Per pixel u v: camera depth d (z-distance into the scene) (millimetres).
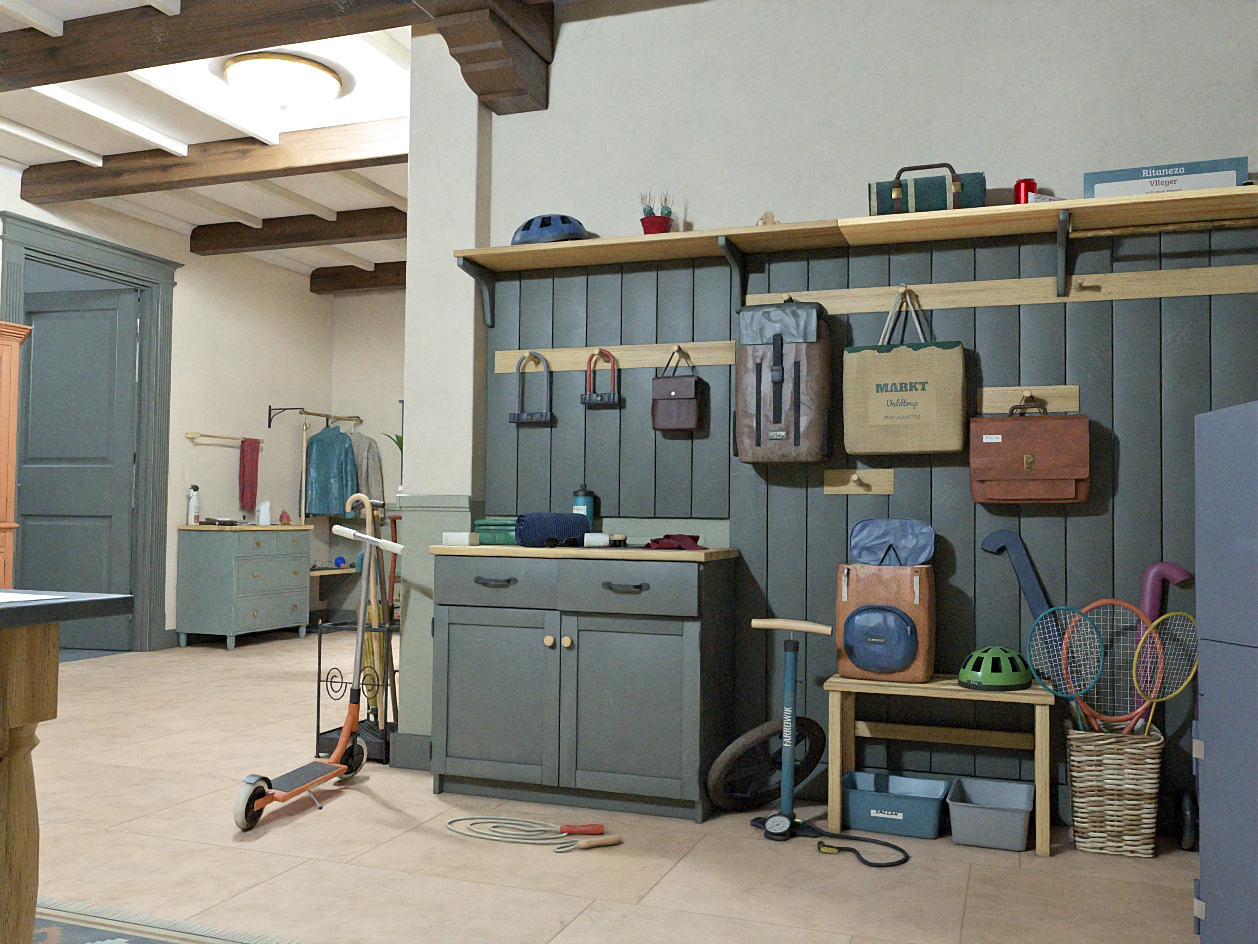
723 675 3411
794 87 3567
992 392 3299
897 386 3282
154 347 6919
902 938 2330
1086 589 3194
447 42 3580
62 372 7017
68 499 6966
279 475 8088
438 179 3874
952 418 3226
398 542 8441
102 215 6528
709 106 3664
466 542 3474
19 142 5597
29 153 5770
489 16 3446
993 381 3304
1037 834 2910
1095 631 2930
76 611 1532
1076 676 3194
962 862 2848
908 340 3394
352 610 8539
